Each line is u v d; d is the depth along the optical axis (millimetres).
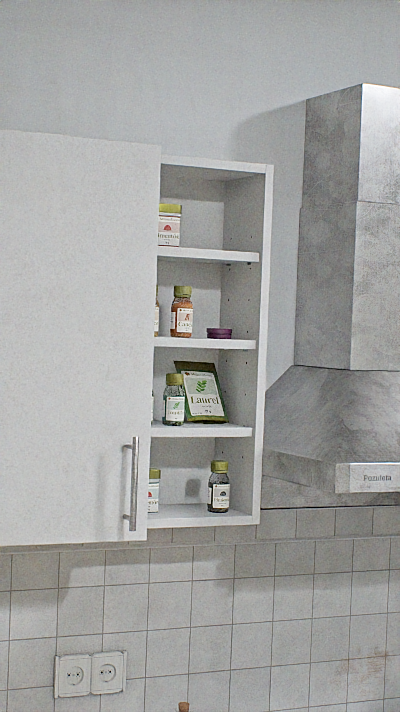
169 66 2675
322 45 2828
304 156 2812
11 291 2206
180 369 2670
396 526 2949
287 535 2827
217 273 2718
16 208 2204
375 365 2638
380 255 2633
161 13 2662
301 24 2804
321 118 2750
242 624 2788
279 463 2511
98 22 2604
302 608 2851
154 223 2314
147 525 2473
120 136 2634
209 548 2747
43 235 2226
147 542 2685
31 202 2215
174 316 2543
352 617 2908
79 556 2622
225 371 2693
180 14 2681
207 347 2526
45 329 2234
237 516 2555
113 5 2617
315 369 2719
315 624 2867
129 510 2315
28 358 2223
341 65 2850
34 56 2550
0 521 2213
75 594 2621
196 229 2693
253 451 2571
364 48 2874
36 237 2221
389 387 2594
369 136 2617
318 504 2863
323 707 2884
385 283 2641
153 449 2671
